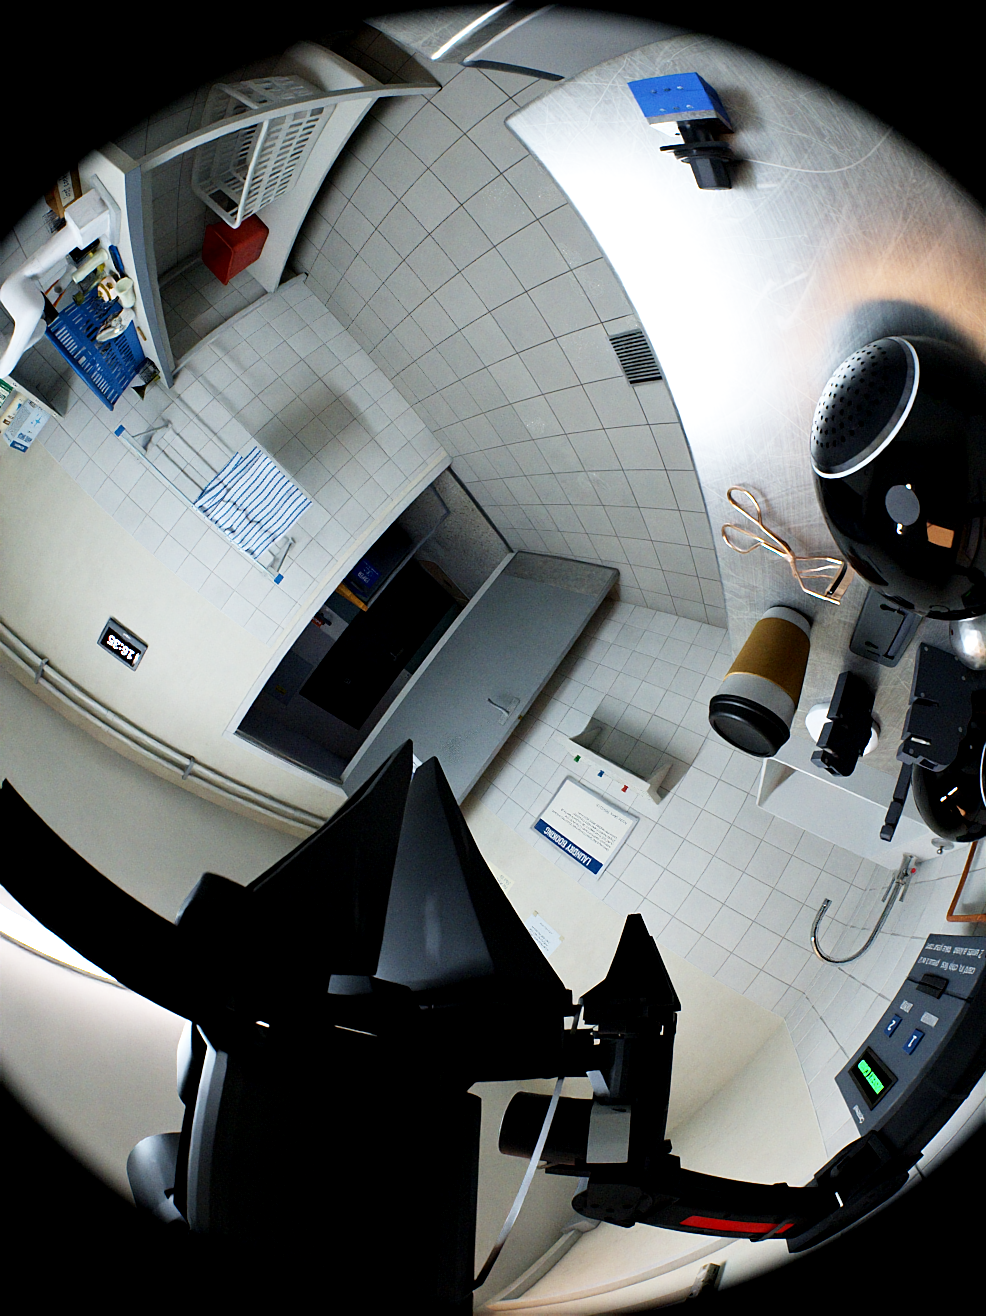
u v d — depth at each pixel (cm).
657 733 177.6
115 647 116.3
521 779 204.7
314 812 217.1
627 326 82.7
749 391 13.6
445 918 7.6
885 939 49.2
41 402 40.2
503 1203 31.7
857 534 8.7
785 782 109.1
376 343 142.6
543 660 199.0
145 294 34.4
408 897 8.8
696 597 182.0
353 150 36.6
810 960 84.2
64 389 55.6
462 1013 5.5
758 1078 52.7
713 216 6.4
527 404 138.3
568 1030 8.2
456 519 280.5
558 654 196.1
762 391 13.1
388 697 471.4
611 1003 16.9
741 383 13.5
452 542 326.2
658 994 17.8
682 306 11.7
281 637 178.4
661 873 139.8
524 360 116.8
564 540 217.7
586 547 209.8
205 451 122.7
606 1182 7.6
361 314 125.6
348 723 442.7
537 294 86.2
